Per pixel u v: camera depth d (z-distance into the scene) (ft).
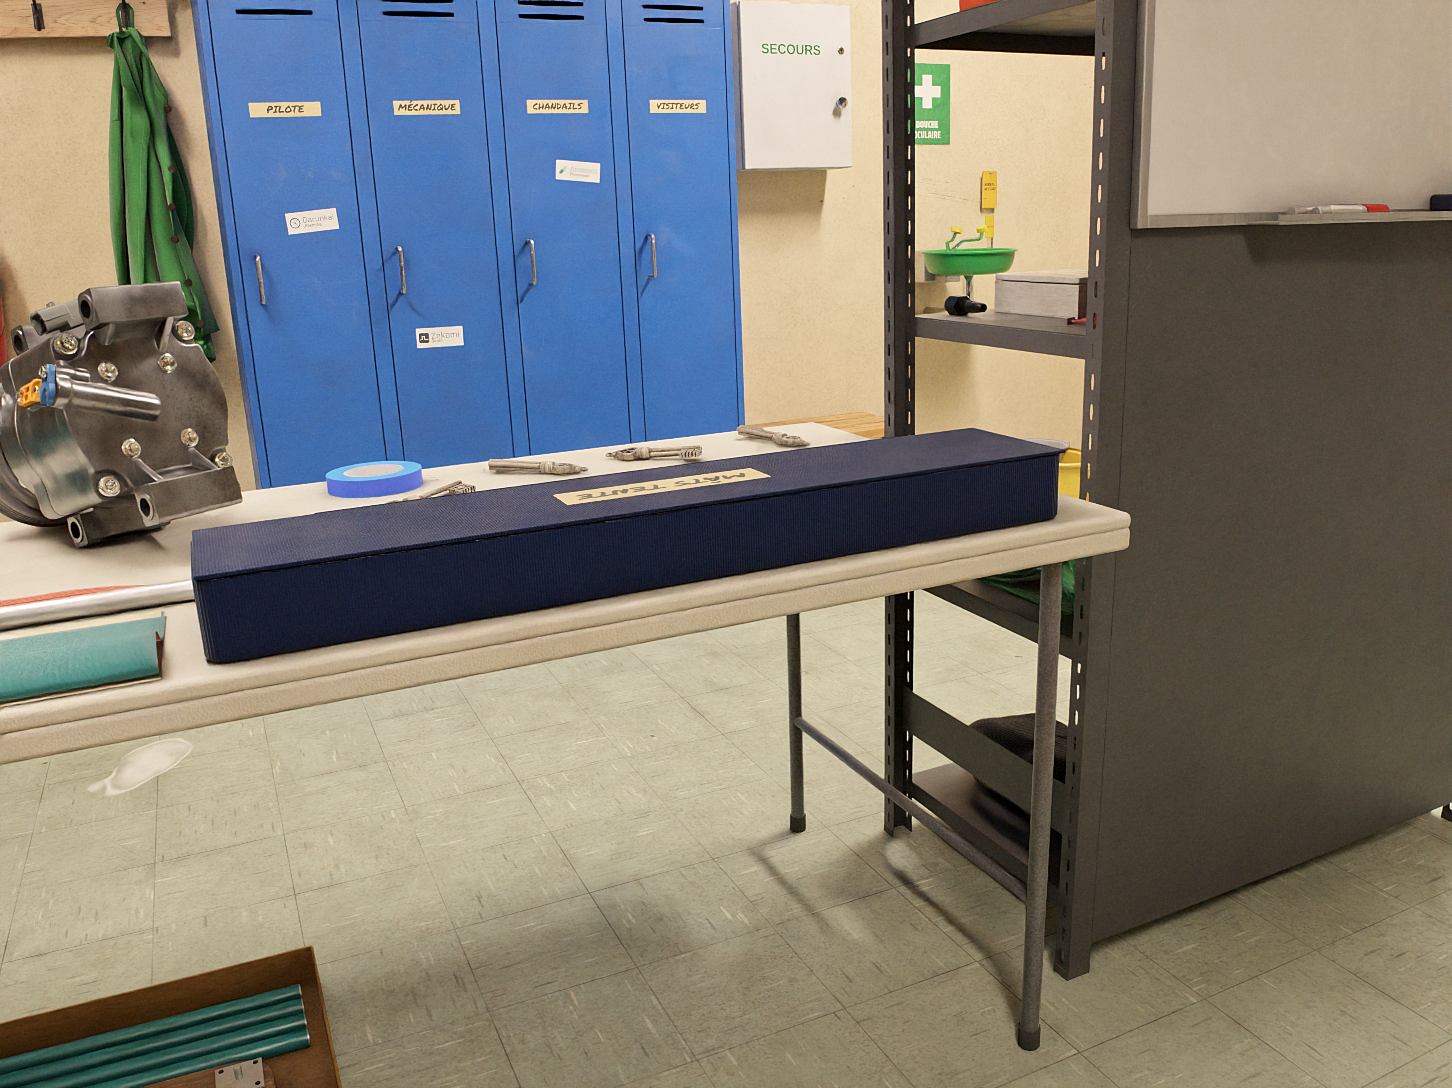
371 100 8.342
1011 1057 4.949
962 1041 5.064
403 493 5.124
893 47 5.713
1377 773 6.122
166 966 5.780
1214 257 4.768
